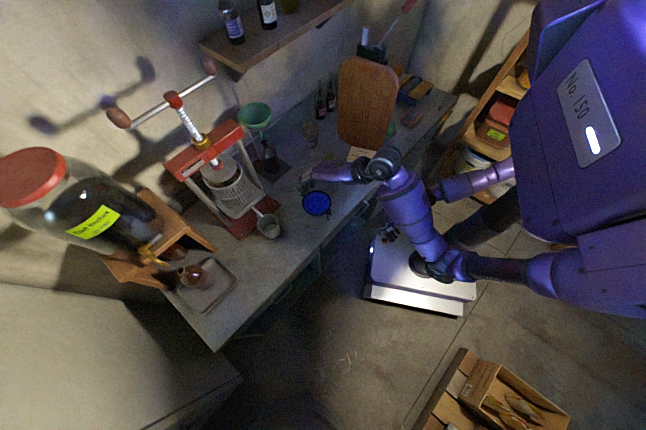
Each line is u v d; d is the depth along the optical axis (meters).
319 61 1.107
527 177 0.588
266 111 0.860
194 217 1.022
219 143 0.662
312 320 1.625
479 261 0.666
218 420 1.407
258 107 0.864
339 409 1.410
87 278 0.895
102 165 0.699
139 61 0.615
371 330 1.587
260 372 1.504
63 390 0.568
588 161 0.435
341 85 0.917
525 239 1.822
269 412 1.182
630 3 0.423
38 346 0.611
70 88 0.552
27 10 0.446
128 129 0.491
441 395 1.337
